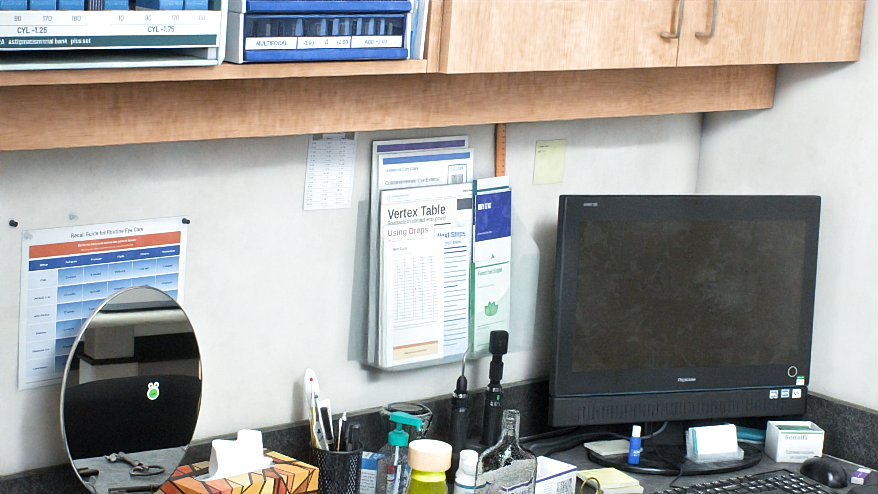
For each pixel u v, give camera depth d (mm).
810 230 3615
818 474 3491
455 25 2875
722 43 3299
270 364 3202
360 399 3354
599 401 3485
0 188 2797
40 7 2411
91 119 2688
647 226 3478
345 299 3287
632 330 3491
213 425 3145
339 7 2725
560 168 3583
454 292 3384
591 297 3450
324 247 3233
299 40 2702
